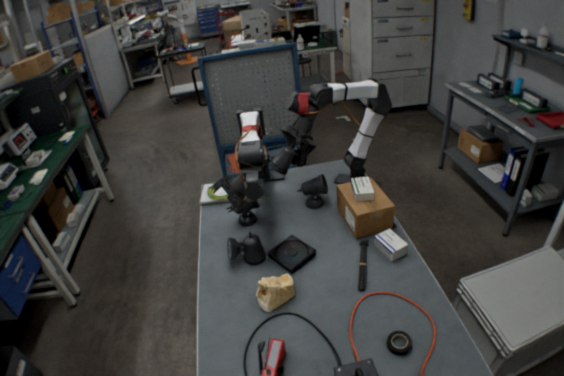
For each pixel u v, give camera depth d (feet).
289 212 4.486
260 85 8.070
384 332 2.932
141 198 9.837
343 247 3.867
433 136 11.107
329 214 4.368
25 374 4.790
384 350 2.787
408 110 13.027
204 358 2.900
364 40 11.593
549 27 6.193
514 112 6.410
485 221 7.509
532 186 7.096
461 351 2.652
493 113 6.543
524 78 7.510
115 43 18.227
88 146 8.741
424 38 11.103
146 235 8.417
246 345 2.963
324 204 4.546
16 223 5.075
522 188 6.221
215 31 31.823
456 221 7.641
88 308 6.603
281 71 7.954
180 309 6.462
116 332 6.085
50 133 8.732
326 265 3.676
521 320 3.930
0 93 7.839
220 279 3.663
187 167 11.039
